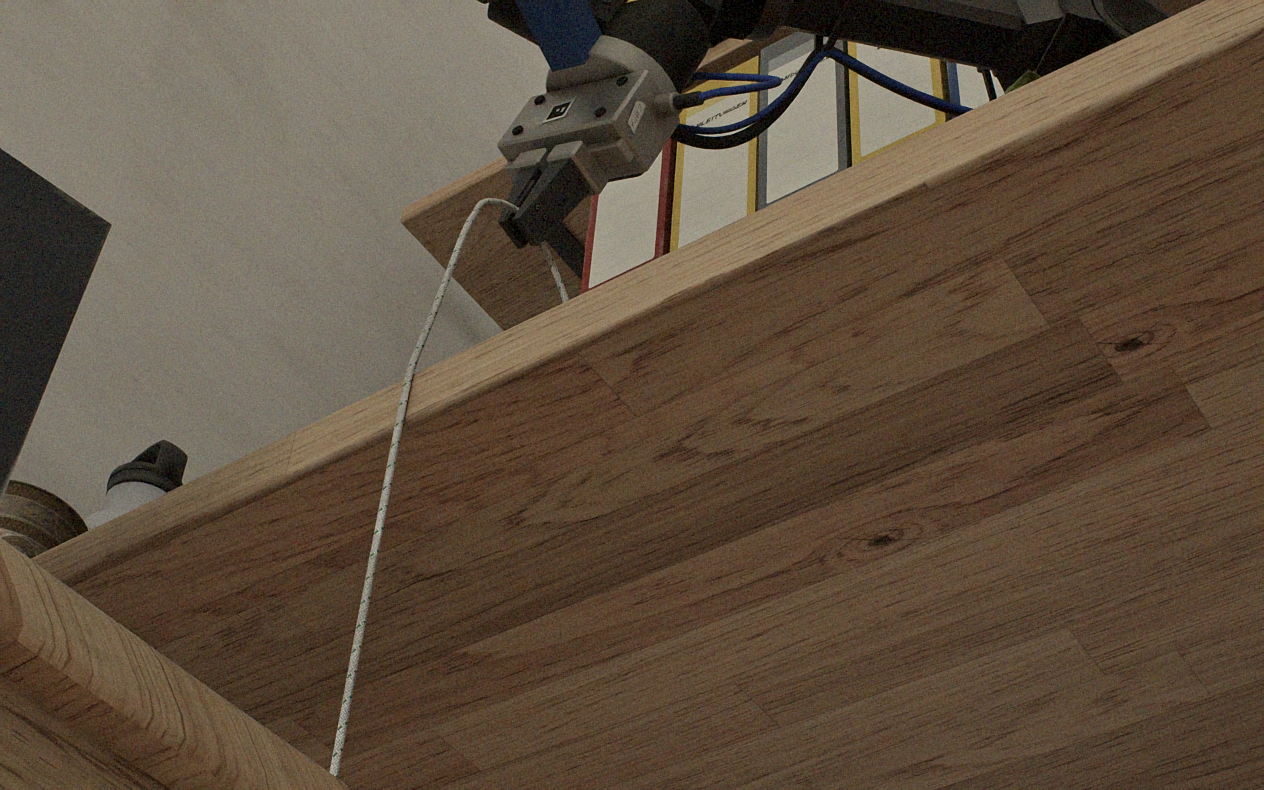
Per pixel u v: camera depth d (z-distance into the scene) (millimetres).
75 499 1454
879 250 752
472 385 819
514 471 848
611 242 1628
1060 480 833
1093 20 1166
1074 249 746
